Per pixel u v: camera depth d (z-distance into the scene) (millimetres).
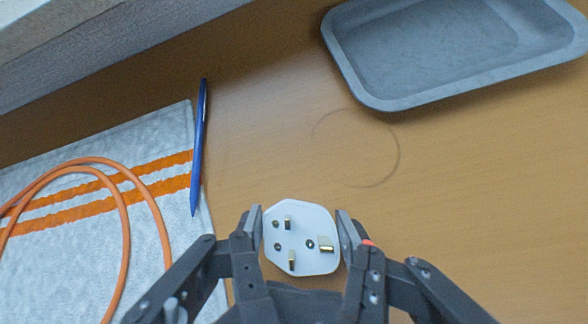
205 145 213
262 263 165
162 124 233
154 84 261
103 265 201
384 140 166
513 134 144
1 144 319
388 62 181
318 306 78
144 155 226
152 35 270
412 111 166
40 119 309
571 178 129
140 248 195
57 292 206
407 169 156
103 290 193
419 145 158
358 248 104
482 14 170
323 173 172
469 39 167
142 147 231
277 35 228
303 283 153
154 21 251
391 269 96
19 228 248
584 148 131
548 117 141
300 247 143
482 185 140
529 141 140
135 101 262
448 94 146
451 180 146
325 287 149
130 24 246
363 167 165
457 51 167
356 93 165
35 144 295
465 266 131
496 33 163
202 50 254
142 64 279
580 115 137
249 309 70
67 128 285
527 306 119
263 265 165
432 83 164
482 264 129
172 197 201
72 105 296
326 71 198
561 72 146
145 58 281
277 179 181
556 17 143
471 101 157
